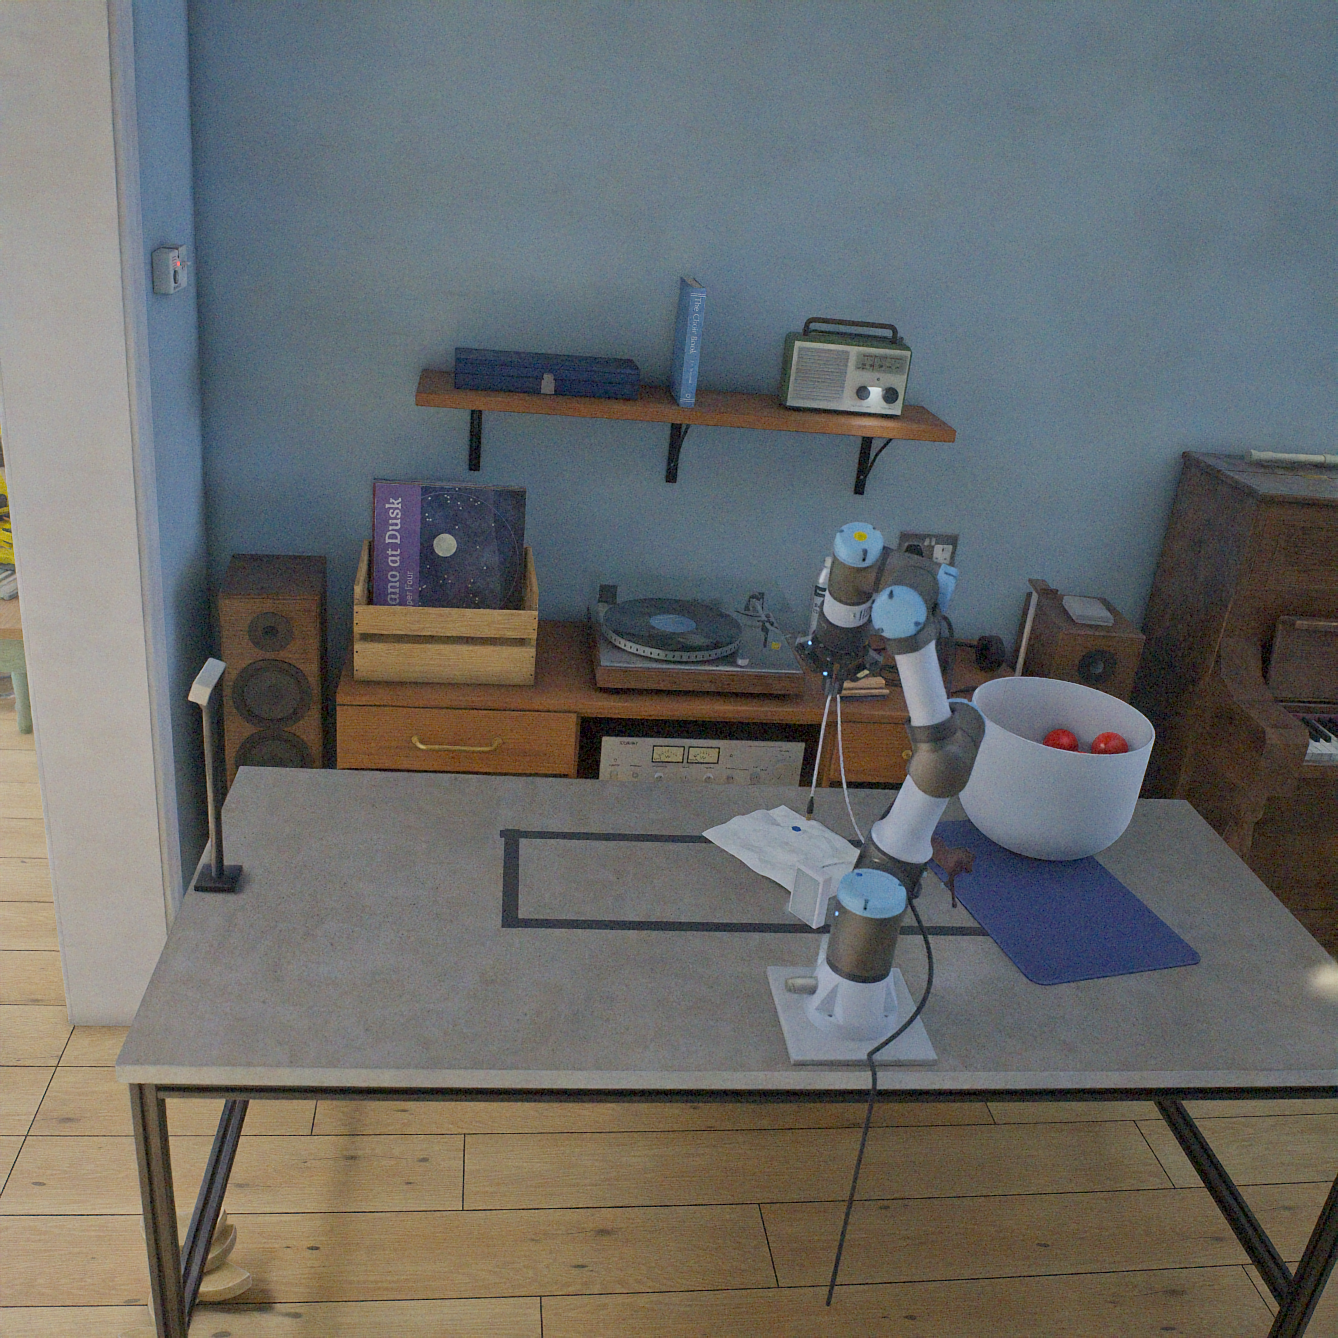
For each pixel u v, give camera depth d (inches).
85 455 84.93
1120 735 87.24
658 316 107.84
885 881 66.72
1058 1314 86.59
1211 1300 88.75
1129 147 106.84
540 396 101.68
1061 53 103.10
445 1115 98.46
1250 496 107.35
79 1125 93.51
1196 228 110.36
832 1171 97.01
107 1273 82.12
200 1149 92.69
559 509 113.65
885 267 108.49
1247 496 107.78
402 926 73.31
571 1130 98.35
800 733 115.78
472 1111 99.15
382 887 76.68
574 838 83.99
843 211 106.17
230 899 73.99
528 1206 91.05
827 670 71.94
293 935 71.49
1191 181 108.63
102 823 96.12
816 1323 84.23
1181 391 116.35
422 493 105.88
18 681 143.68
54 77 75.58
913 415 109.46
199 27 94.72
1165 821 94.15
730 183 104.16
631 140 101.87
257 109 97.53
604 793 89.91
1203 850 90.65
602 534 115.09
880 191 105.87
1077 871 86.05
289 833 81.11
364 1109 98.16
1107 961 76.64
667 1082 64.62
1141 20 102.77
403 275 103.92
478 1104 99.92
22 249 79.25
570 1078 63.88
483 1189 92.07
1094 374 114.67
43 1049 100.31
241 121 97.73
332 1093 63.31
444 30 96.94
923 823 68.04
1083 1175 98.97
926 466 116.28
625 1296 84.78
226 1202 88.52
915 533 118.61
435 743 101.03
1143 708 123.54
